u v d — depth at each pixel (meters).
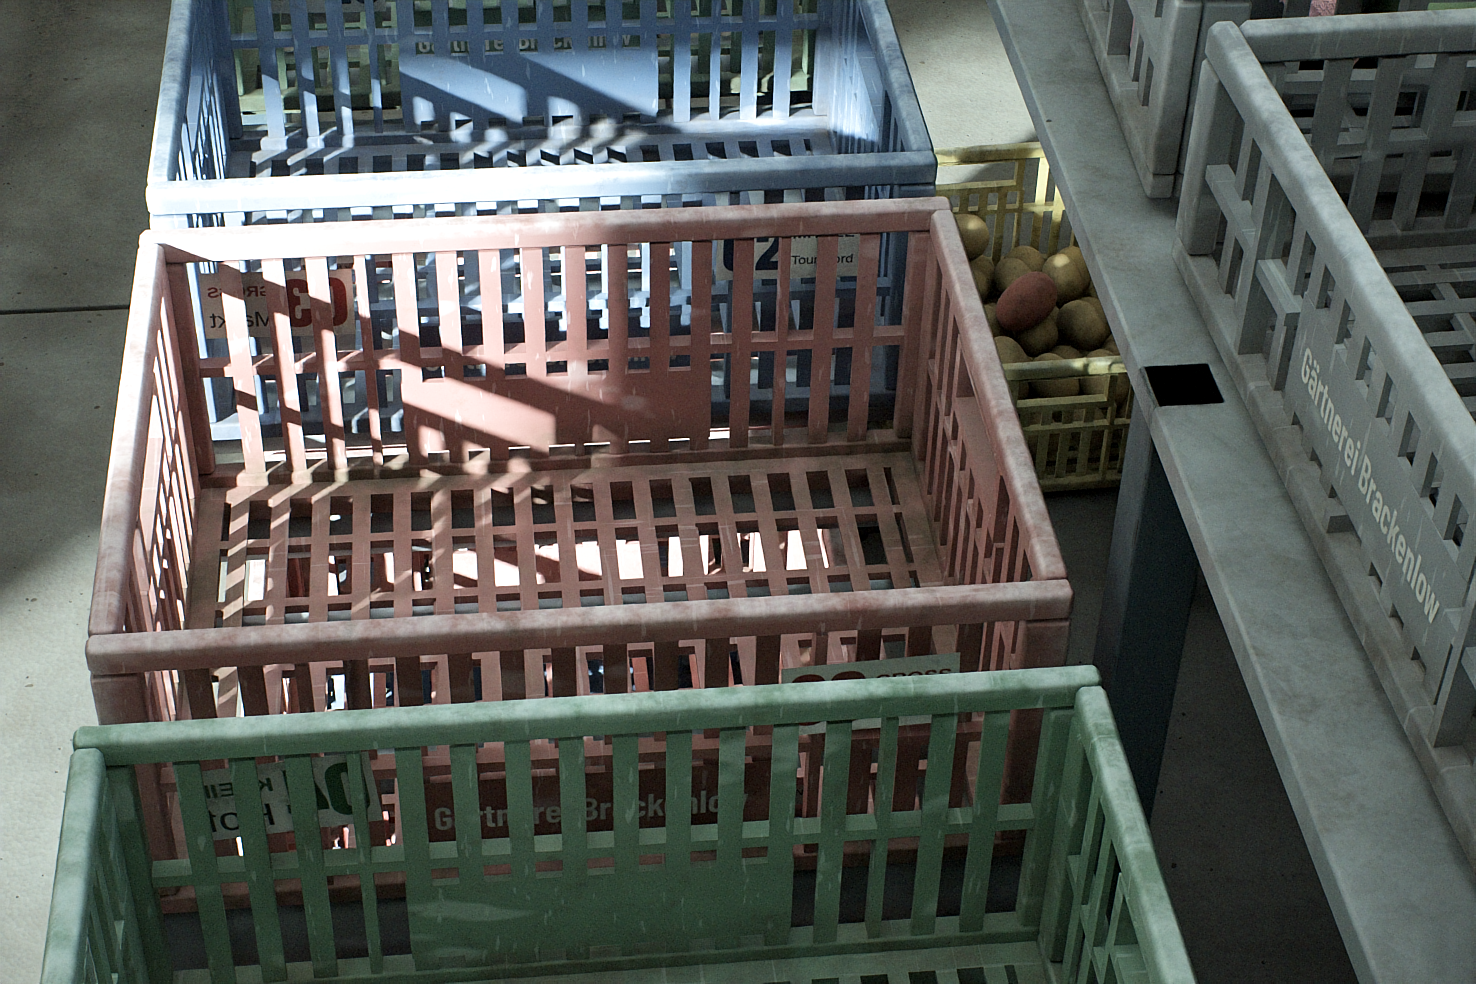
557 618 0.994
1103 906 0.957
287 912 1.099
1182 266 1.008
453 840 1.078
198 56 1.398
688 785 0.988
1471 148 0.999
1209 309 0.978
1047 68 1.160
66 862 0.890
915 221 1.235
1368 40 0.957
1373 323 0.812
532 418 1.290
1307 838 0.805
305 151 1.547
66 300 2.706
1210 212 0.989
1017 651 1.040
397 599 1.232
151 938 1.010
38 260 2.763
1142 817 0.920
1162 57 1.020
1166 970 0.865
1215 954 2.038
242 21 1.671
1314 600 0.878
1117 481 2.476
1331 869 0.783
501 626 0.992
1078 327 2.575
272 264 1.211
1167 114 1.029
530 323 1.251
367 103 1.593
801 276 1.301
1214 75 0.955
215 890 0.997
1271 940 2.051
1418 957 0.754
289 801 0.986
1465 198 1.014
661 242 1.230
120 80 3.064
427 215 1.495
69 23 3.170
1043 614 1.018
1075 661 2.302
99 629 0.986
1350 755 0.819
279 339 1.240
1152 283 1.026
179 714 1.161
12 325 2.670
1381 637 0.831
